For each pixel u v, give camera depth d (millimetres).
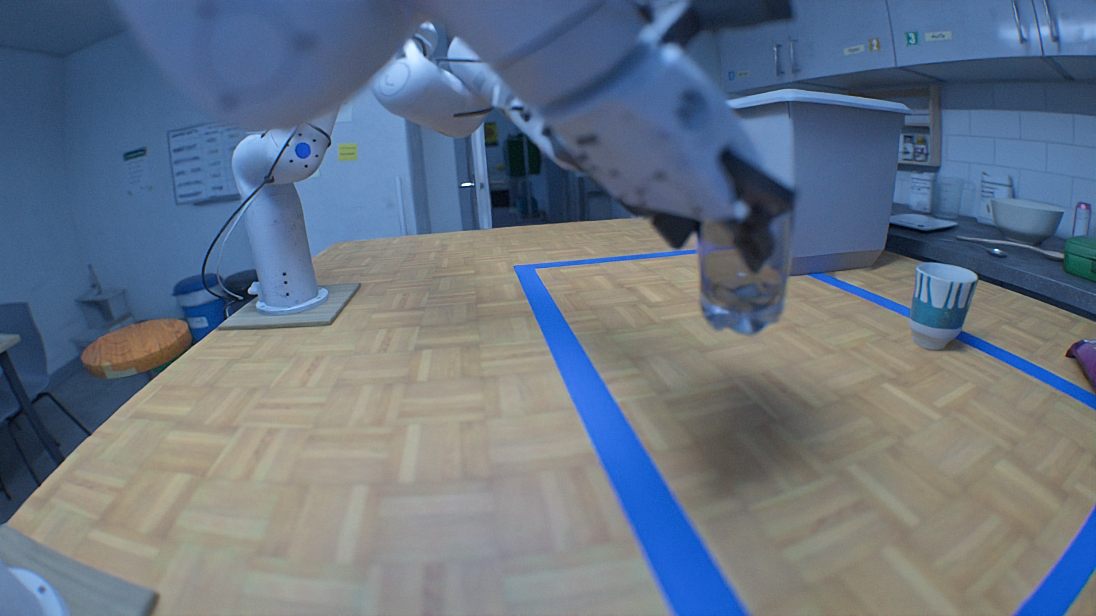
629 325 527
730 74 1775
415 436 322
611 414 342
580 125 207
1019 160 734
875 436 250
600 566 187
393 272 842
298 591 157
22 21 903
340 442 309
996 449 181
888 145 580
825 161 586
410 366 447
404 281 775
